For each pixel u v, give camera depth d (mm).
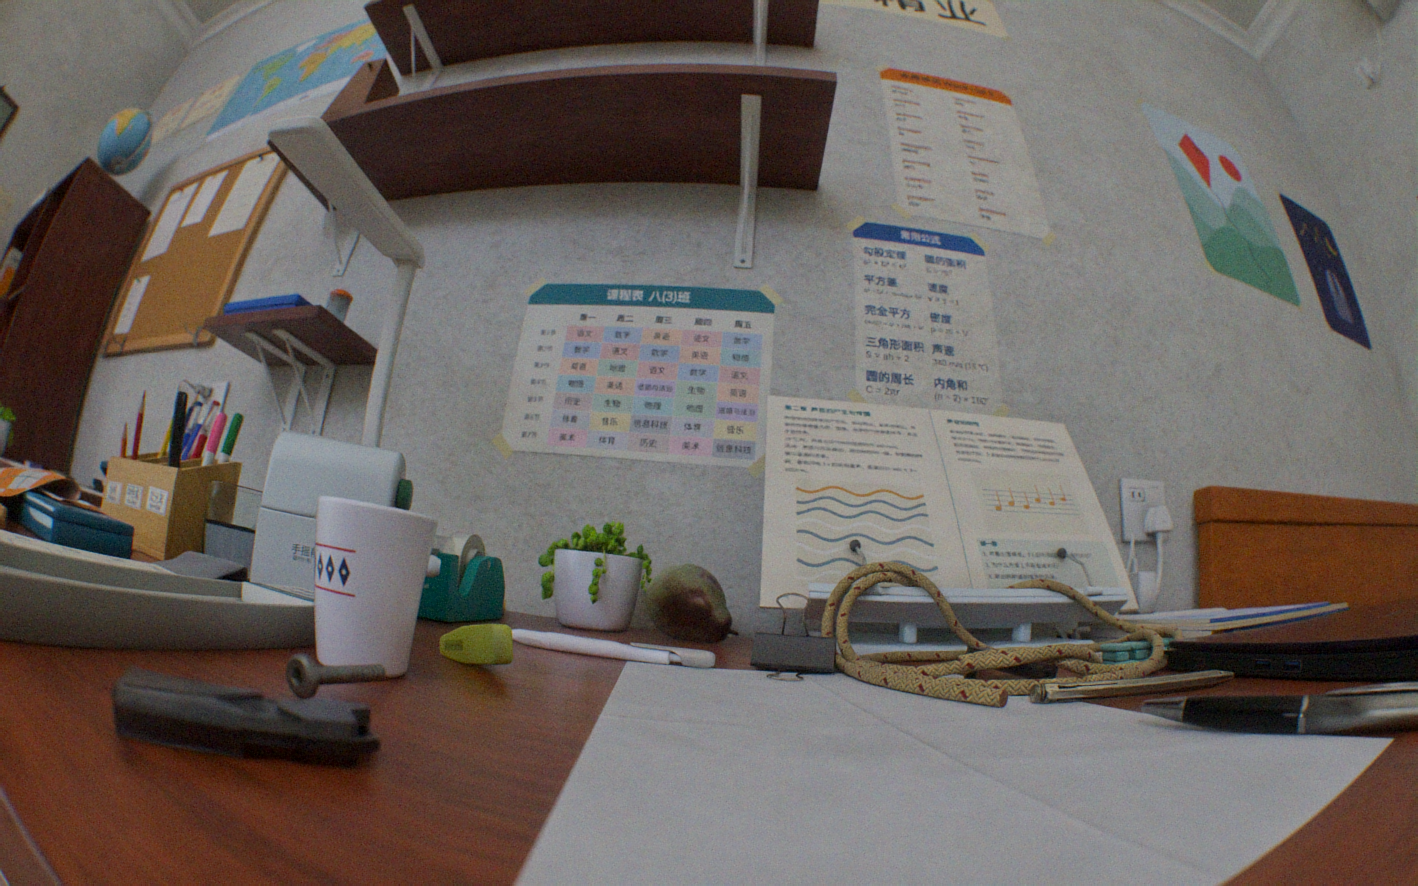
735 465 650
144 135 711
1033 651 267
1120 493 630
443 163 690
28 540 113
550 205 748
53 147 613
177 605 113
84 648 71
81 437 689
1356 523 544
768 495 514
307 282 736
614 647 323
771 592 443
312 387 689
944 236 725
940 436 577
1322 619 232
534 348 690
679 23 797
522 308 706
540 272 719
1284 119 900
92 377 726
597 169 723
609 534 559
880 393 669
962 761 136
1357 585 523
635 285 709
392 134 614
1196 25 996
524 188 759
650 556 628
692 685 258
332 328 573
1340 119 698
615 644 325
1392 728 55
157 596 105
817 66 820
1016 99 810
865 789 116
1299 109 877
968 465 548
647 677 268
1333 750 67
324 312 552
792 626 607
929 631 601
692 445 656
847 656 343
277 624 163
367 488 292
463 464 656
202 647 122
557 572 509
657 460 653
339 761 83
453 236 741
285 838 50
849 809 103
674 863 75
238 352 711
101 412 701
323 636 157
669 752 142
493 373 685
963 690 226
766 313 696
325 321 557
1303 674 149
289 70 927
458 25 758
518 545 632
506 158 692
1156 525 589
